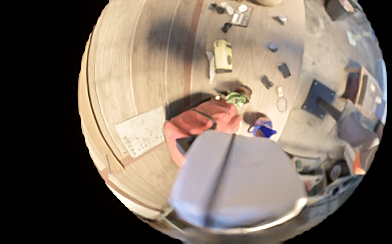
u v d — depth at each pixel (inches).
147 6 5.98
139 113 11.02
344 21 15.34
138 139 10.43
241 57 19.83
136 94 10.16
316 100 38.50
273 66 17.67
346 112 13.20
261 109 20.68
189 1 12.43
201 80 25.58
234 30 18.84
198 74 23.81
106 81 4.42
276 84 18.23
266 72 18.52
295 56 15.34
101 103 3.66
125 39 5.68
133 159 8.37
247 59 19.43
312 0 22.70
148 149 12.43
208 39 21.88
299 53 14.83
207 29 21.14
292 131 47.82
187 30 15.97
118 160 4.65
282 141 51.57
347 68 23.42
